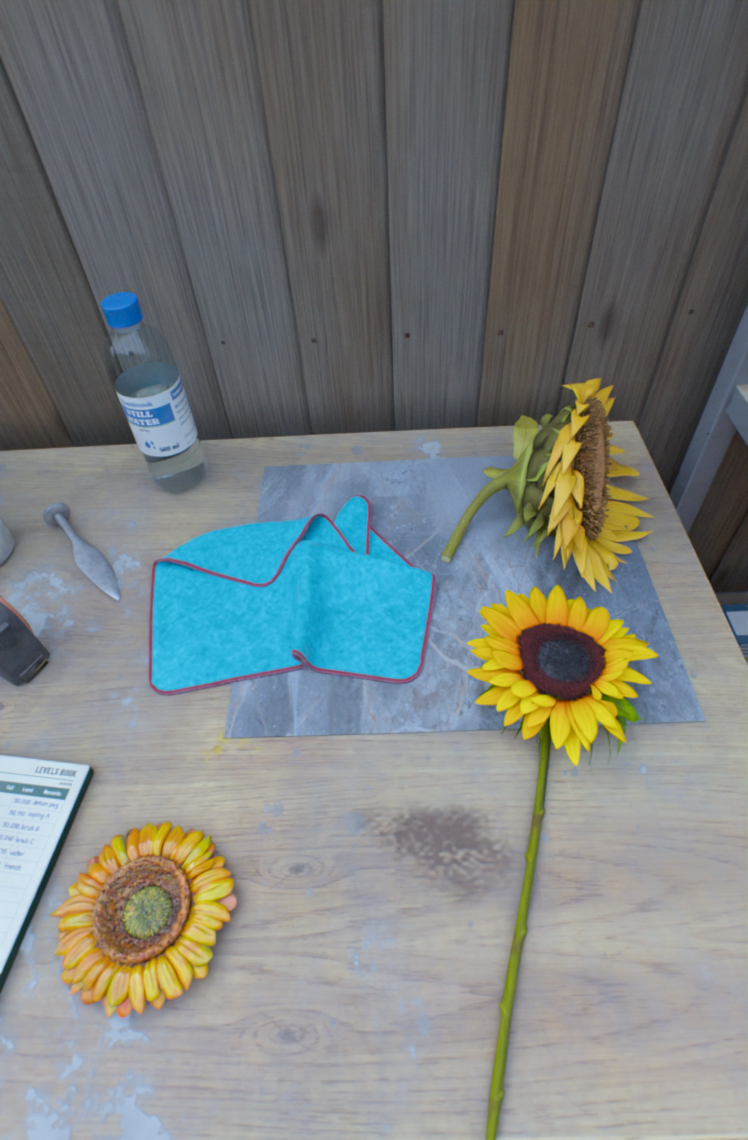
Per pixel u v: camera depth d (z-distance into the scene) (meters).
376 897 0.435
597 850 0.447
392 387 0.770
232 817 0.476
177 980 0.395
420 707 0.527
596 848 0.448
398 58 0.522
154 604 0.612
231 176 0.590
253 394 0.770
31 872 0.445
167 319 0.697
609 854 0.445
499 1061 0.367
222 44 0.517
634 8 0.504
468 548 0.641
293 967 0.410
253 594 0.612
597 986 0.394
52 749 0.520
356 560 0.610
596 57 0.526
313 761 0.502
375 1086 0.368
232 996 0.401
